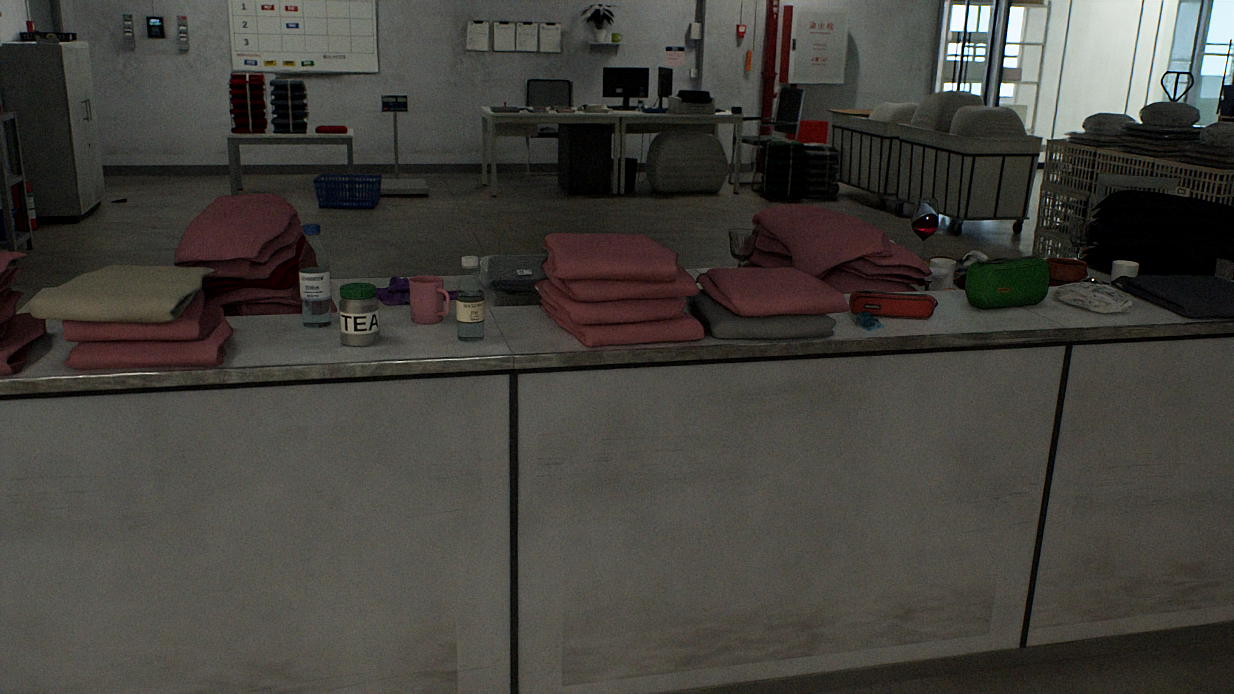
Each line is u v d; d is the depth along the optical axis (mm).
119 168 10431
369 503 2223
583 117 9775
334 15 10487
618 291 2258
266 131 9493
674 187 10201
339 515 2215
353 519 2225
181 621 2200
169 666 2222
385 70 10760
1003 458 2575
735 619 2524
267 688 2289
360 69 10688
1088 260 3663
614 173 9994
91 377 2007
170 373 2039
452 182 10592
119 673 2200
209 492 2136
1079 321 2579
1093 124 6760
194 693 2252
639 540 2401
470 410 2217
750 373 2347
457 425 2220
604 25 11146
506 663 2411
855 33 11818
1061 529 2680
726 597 2500
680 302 2314
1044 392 2548
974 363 2477
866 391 2430
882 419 2462
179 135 10479
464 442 2234
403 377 2155
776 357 2343
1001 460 2575
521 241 7875
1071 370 2548
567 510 2337
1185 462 2713
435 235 8007
